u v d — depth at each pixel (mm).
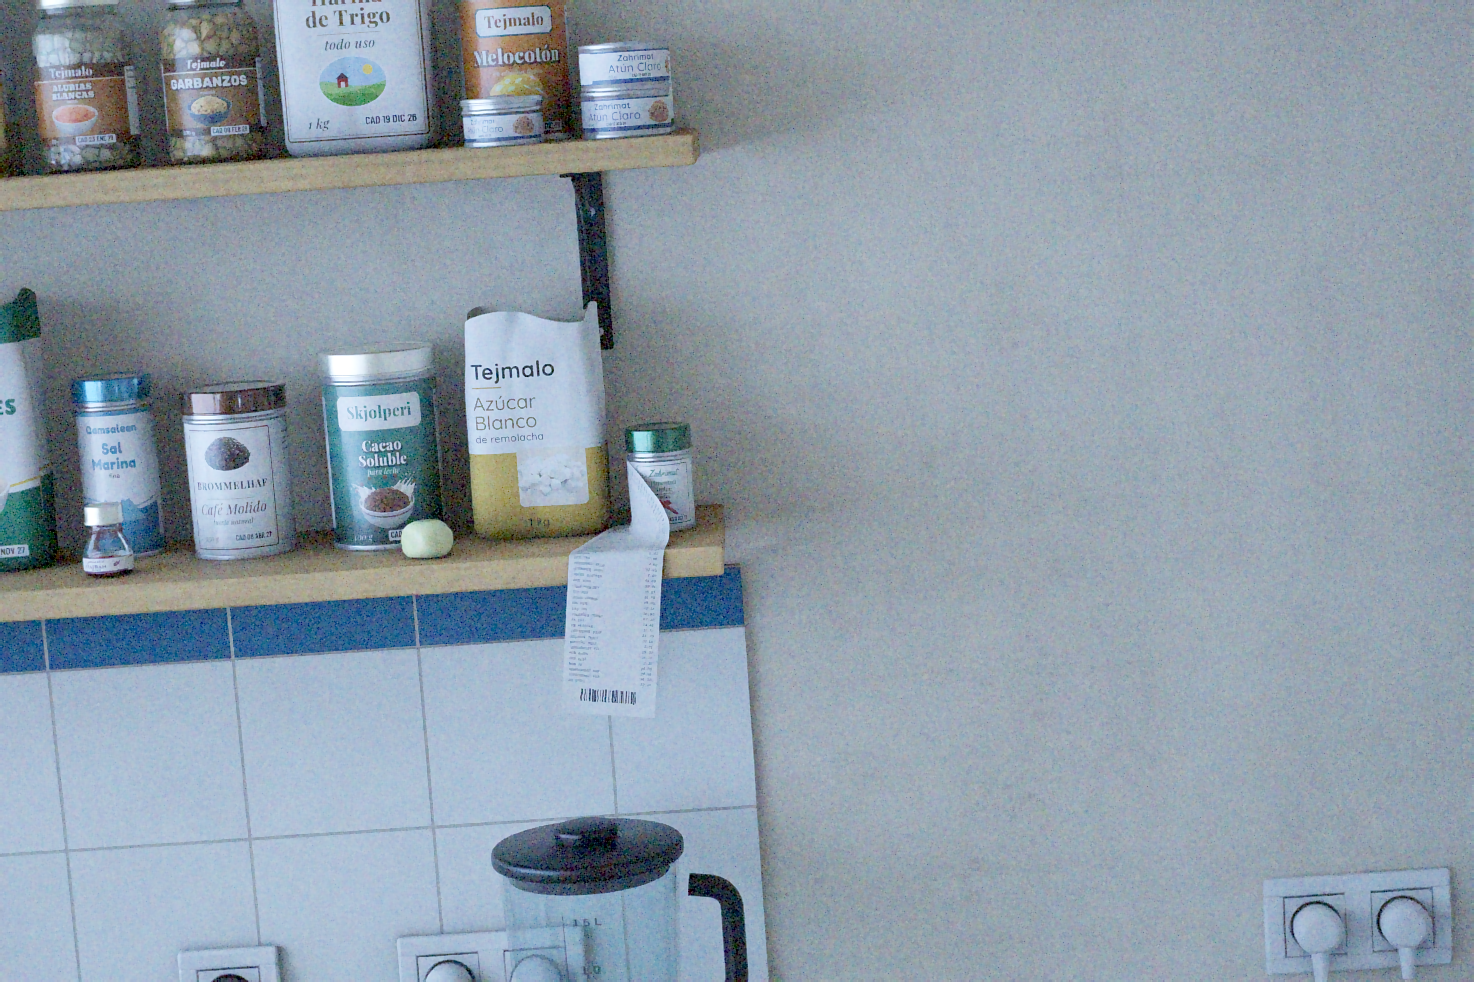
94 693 2378
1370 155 2324
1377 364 2348
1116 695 2387
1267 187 2328
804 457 2359
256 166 2110
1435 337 2345
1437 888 2400
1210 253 2335
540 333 2218
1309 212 2331
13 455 2237
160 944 2409
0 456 2237
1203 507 2365
